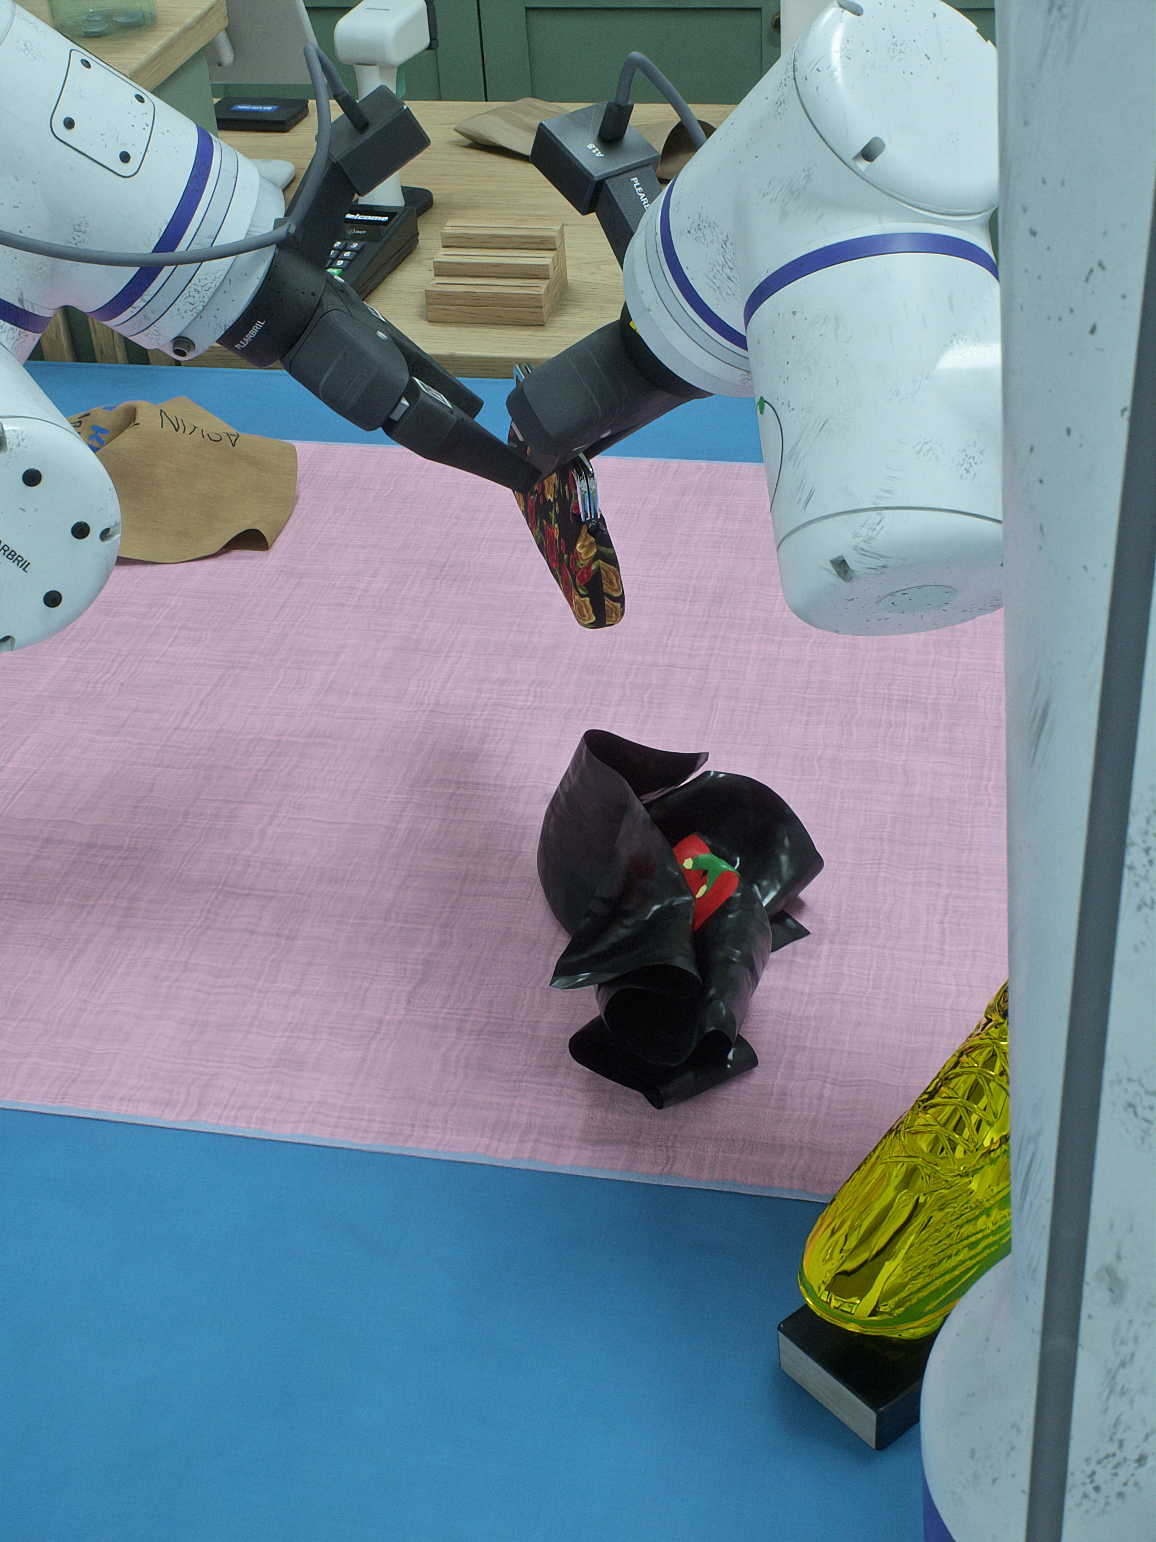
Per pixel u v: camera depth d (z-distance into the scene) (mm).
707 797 1170
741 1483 865
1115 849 316
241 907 1189
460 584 1467
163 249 947
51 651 1427
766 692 1335
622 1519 854
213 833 1247
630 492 1561
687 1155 1014
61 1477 887
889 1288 843
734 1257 962
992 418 781
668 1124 1031
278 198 988
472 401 1140
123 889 1209
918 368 783
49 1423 910
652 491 1561
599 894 1059
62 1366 935
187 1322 951
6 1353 942
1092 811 316
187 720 1348
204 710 1356
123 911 1193
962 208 807
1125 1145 390
